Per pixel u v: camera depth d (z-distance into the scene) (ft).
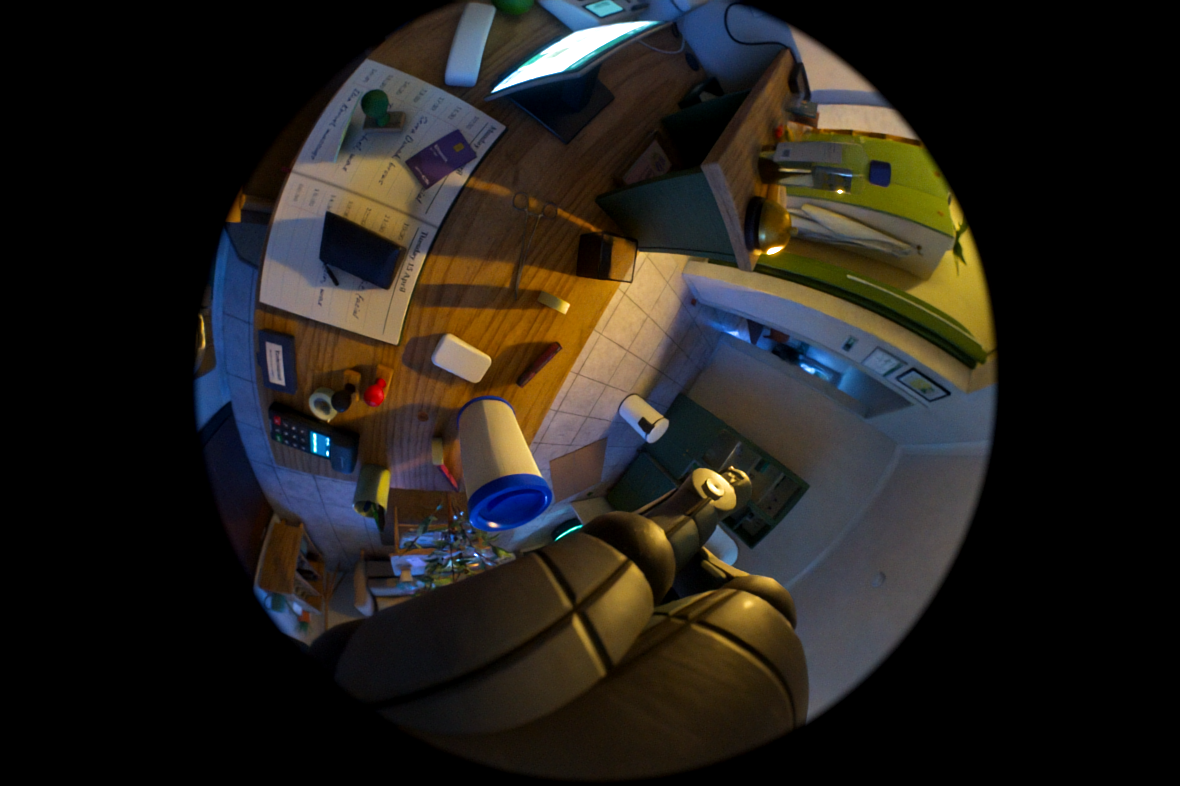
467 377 1.064
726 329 8.380
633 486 8.170
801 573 3.541
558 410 5.031
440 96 0.286
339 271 0.453
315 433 0.552
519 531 7.056
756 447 5.568
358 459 0.831
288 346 0.369
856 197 1.387
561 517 8.317
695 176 0.505
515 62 0.311
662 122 0.823
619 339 5.016
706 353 8.200
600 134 0.753
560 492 7.037
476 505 0.621
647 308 5.028
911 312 1.093
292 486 1.485
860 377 8.672
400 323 0.739
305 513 1.728
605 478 8.514
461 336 0.985
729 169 0.417
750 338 11.249
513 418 1.143
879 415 2.813
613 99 0.618
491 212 0.762
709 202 0.588
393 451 0.981
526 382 1.271
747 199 0.530
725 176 0.427
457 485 1.375
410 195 0.499
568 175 0.834
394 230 0.537
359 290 0.551
